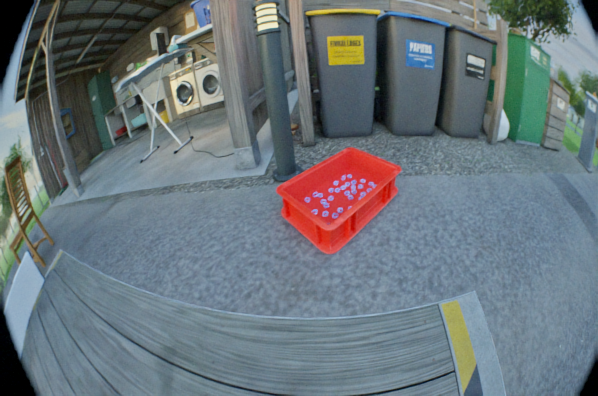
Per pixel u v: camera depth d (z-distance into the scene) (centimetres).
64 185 225.9
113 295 55.4
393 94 129.9
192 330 49.6
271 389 37.8
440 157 113.6
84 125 292.6
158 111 354.3
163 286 61.8
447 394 28.3
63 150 119.5
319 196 93.9
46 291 41.5
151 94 311.5
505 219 64.7
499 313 37.7
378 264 63.3
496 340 32.3
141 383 32.3
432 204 81.5
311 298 57.3
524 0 303.1
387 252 66.4
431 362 36.3
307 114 130.6
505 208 69.8
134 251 76.6
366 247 69.6
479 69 103.5
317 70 124.5
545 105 96.7
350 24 104.7
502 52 84.1
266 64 82.1
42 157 147.6
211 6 76.1
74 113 246.3
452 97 123.9
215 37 85.6
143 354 40.1
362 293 56.3
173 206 103.8
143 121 351.5
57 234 93.6
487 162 104.3
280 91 89.1
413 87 122.6
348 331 48.2
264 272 66.2
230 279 64.6
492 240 58.9
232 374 40.4
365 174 103.8
